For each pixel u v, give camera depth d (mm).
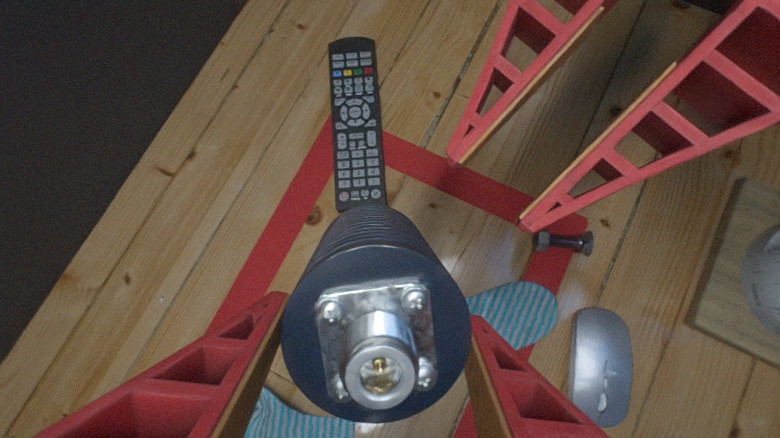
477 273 423
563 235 413
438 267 88
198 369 76
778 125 445
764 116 80
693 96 93
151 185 461
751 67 92
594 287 415
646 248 421
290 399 403
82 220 434
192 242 444
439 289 89
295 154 462
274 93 481
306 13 504
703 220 425
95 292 436
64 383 416
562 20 486
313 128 468
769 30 82
